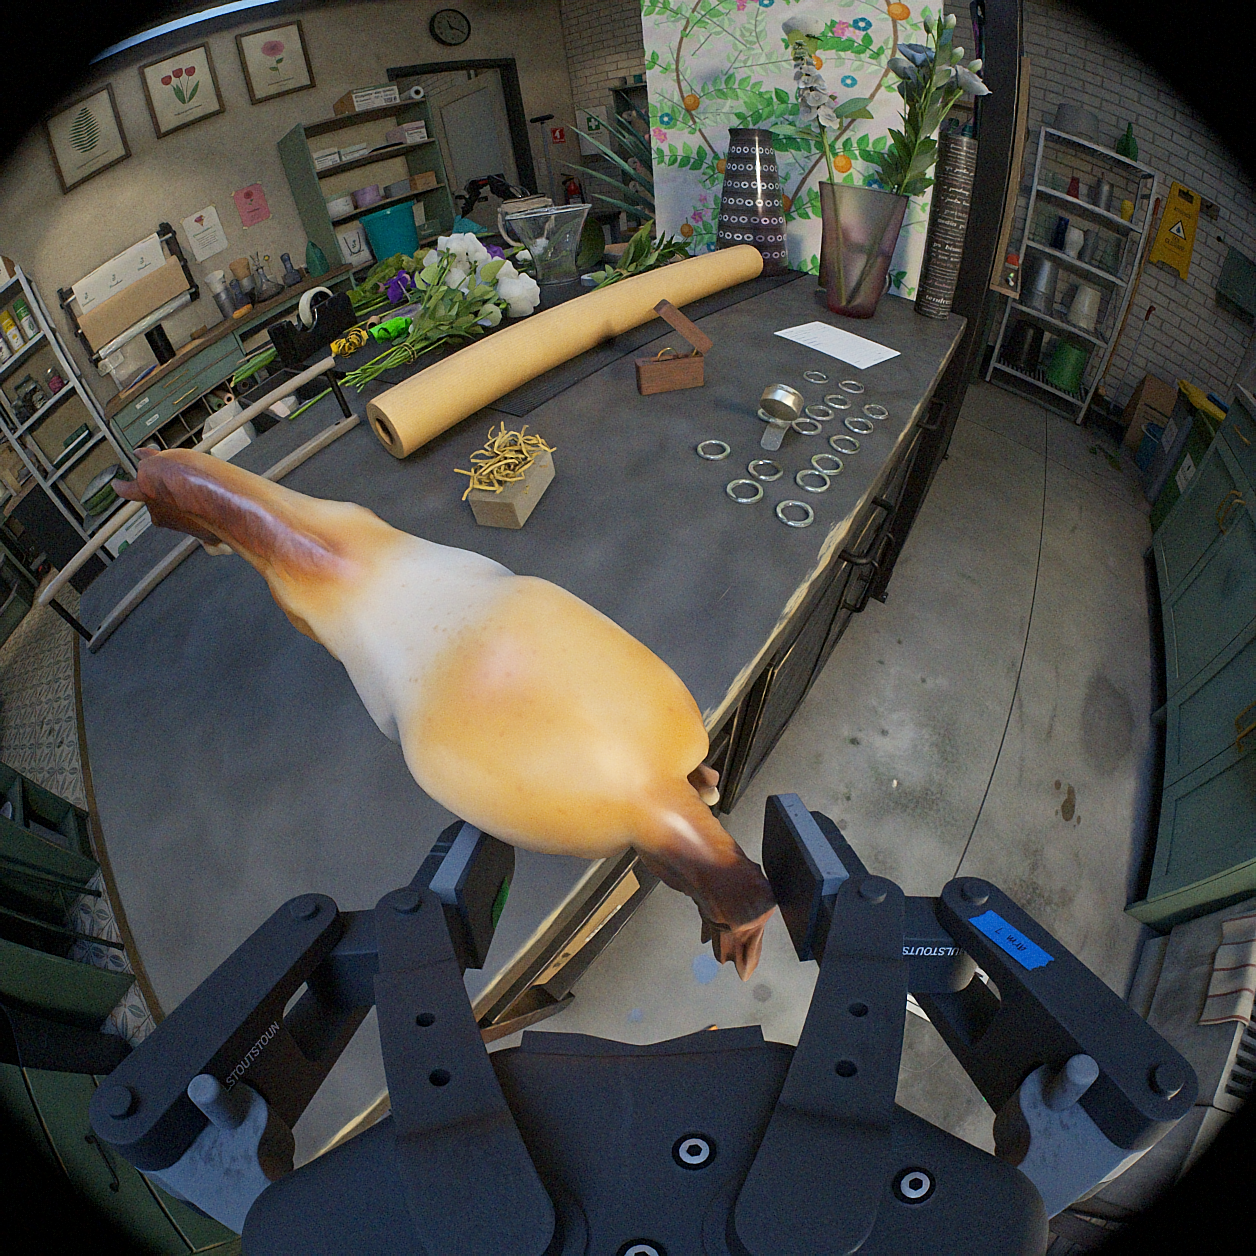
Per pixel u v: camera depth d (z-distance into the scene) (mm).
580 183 3135
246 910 216
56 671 1649
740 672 286
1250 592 621
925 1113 594
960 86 281
